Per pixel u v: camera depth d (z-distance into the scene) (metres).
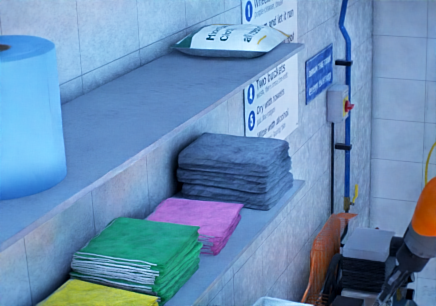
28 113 1.240
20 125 1.236
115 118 1.633
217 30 2.096
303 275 3.407
